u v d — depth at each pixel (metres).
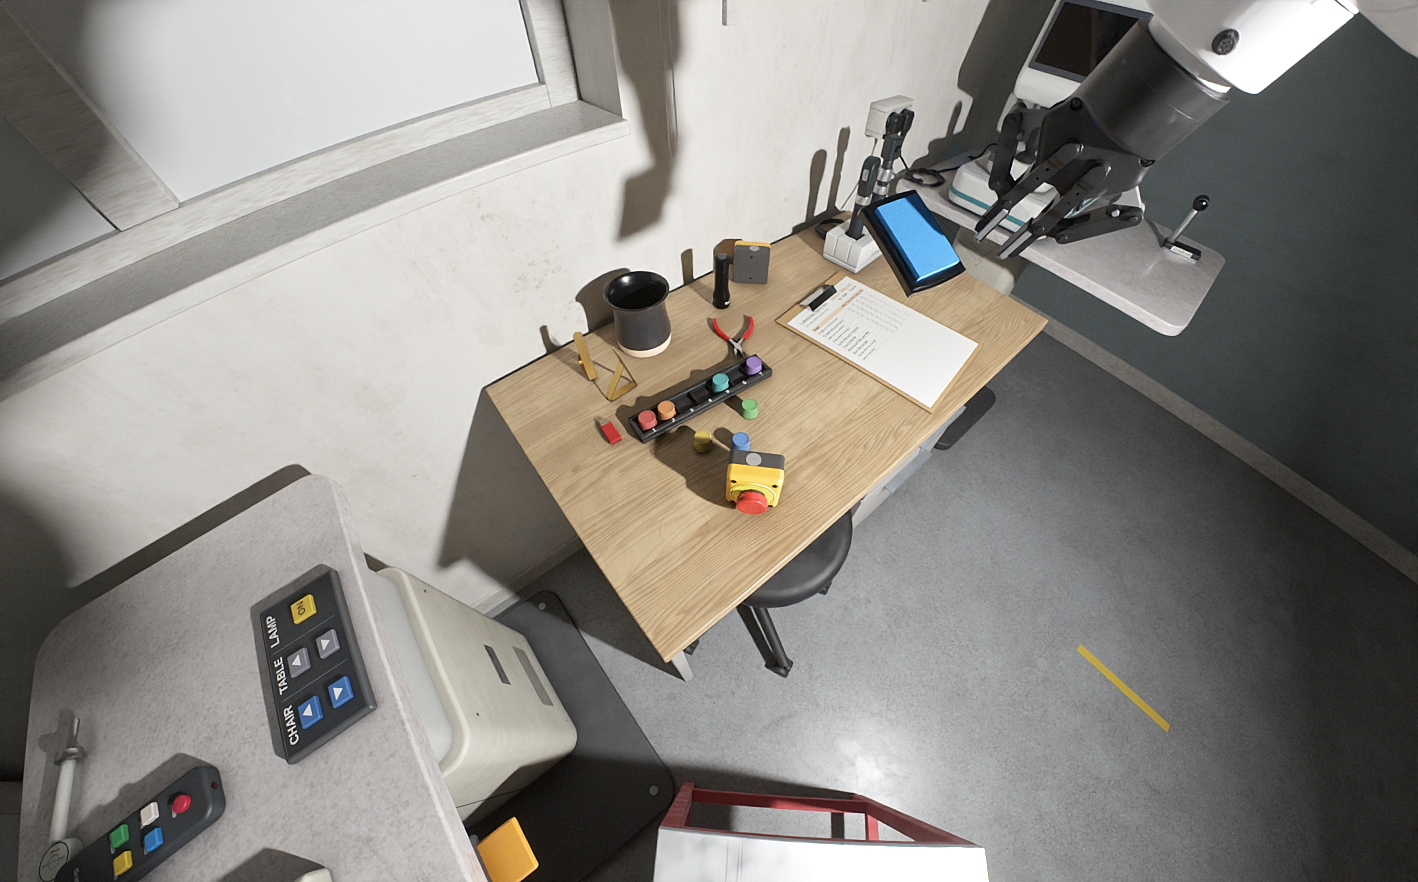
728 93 0.669
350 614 0.442
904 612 1.207
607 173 0.639
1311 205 1.014
